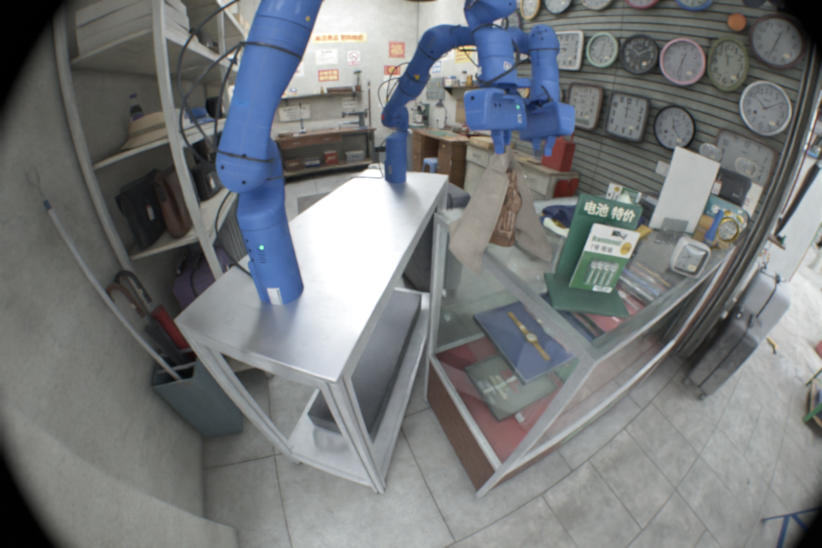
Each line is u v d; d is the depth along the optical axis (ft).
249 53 0.874
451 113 11.942
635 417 3.816
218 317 1.602
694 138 3.649
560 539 2.467
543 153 1.954
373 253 2.290
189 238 2.751
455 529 2.704
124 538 0.820
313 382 1.408
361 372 3.743
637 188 5.252
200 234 2.698
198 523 1.755
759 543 1.331
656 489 2.731
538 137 2.035
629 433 3.593
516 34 1.704
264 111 1.053
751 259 3.119
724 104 2.815
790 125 1.812
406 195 3.450
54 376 1.033
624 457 3.272
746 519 1.755
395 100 2.962
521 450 1.884
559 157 6.333
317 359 1.409
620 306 1.402
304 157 14.265
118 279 2.181
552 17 5.412
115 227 2.265
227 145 1.078
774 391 3.477
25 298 0.861
